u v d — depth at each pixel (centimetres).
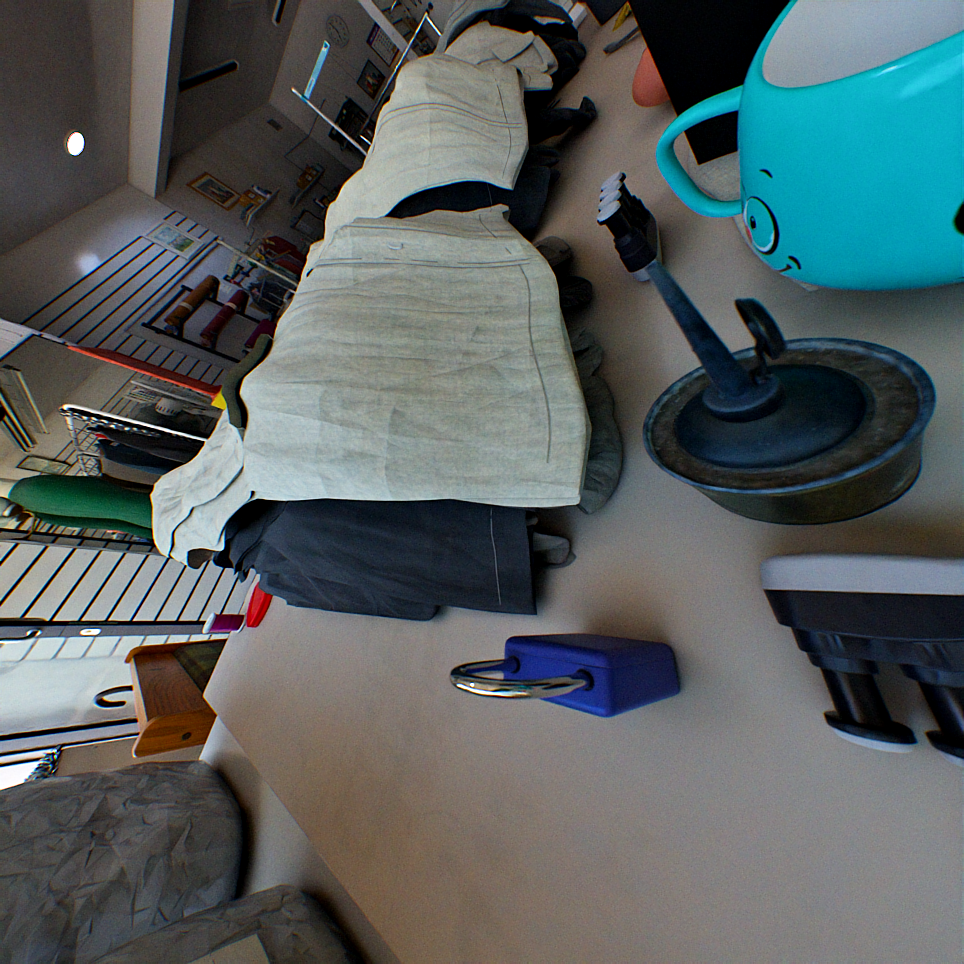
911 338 13.2
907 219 9.3
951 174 8.2
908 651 8.9
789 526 13.1
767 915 9.6
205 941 19.2
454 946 14.4
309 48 490.1
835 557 10.5
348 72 510.8
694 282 21.9
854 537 11.8
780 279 18.0
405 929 16.1
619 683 10.5
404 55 283.9
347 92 531.4
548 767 15.0
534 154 42.6
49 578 176.5
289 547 24.5
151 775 37.6
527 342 18.5
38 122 235.0
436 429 16.2
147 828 30.2
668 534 16.0
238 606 223.7
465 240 22.6
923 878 8.3
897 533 11.1
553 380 16.9
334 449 16.4
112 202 340.4
